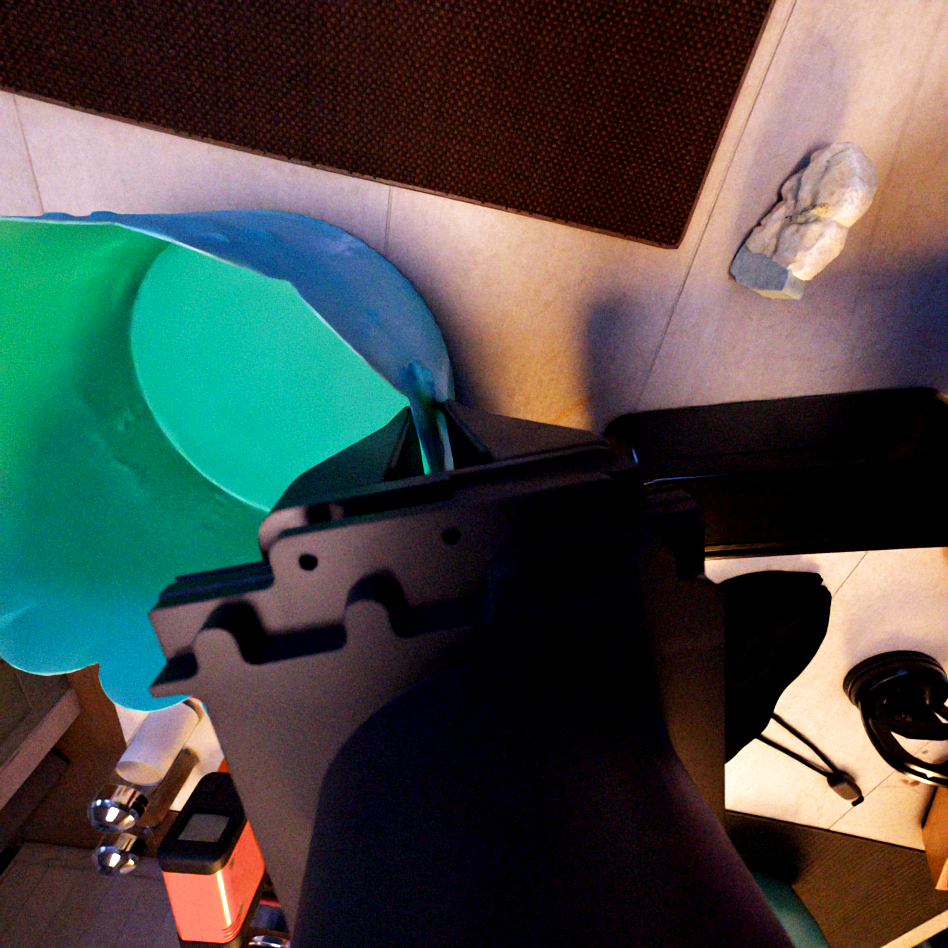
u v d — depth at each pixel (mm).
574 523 74
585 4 179
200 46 192
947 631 320
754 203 208
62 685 1646
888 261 215
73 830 2223
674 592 73
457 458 142
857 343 233
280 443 277
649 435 240
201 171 215
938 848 402
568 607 72
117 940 2093
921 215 206
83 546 228
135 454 262
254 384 260
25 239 150
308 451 279
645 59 185
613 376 249
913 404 230
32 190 223
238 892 280
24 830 2245
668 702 79
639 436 241
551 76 189
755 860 479
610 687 74
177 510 271
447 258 227
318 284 137
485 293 233
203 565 262
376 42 187
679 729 80
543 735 60
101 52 195
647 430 243
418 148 204
